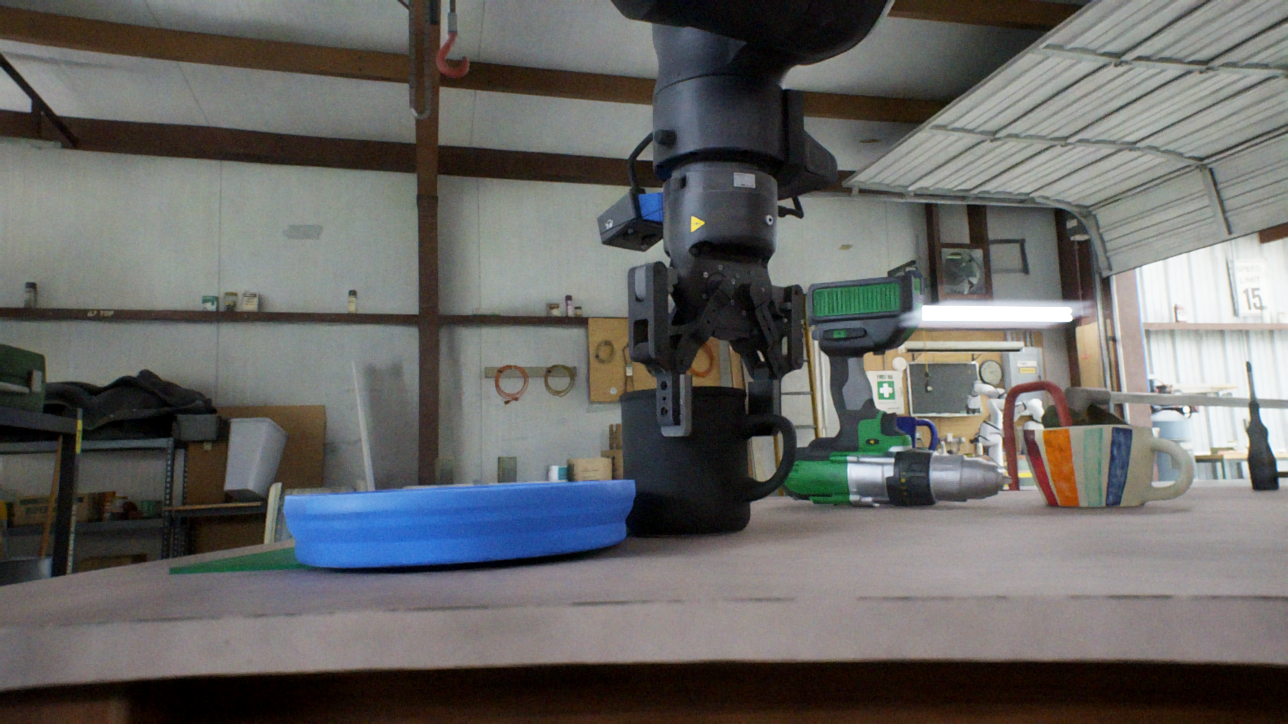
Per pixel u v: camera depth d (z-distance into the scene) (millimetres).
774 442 7657
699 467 543
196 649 298
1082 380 8622
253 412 6917
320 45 5973
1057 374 8903
